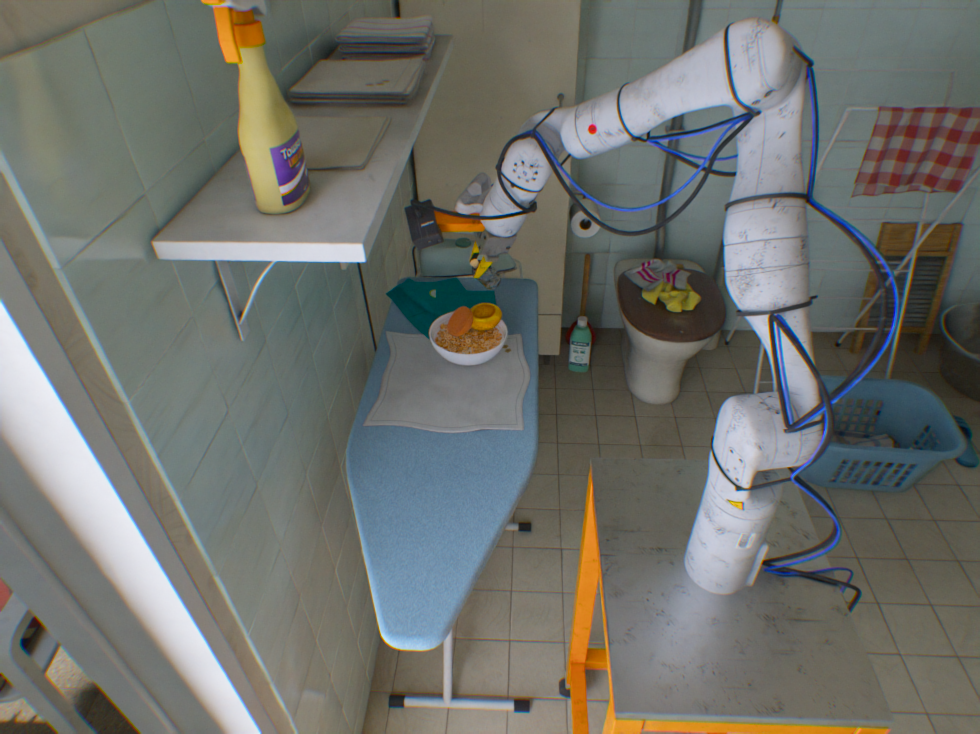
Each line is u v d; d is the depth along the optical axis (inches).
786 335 27.41
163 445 27.29
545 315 97.69
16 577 28.75
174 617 30.42
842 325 112.37
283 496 41.09
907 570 76.29
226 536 33.26
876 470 85.94
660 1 82.03
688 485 42.21
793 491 41.75
